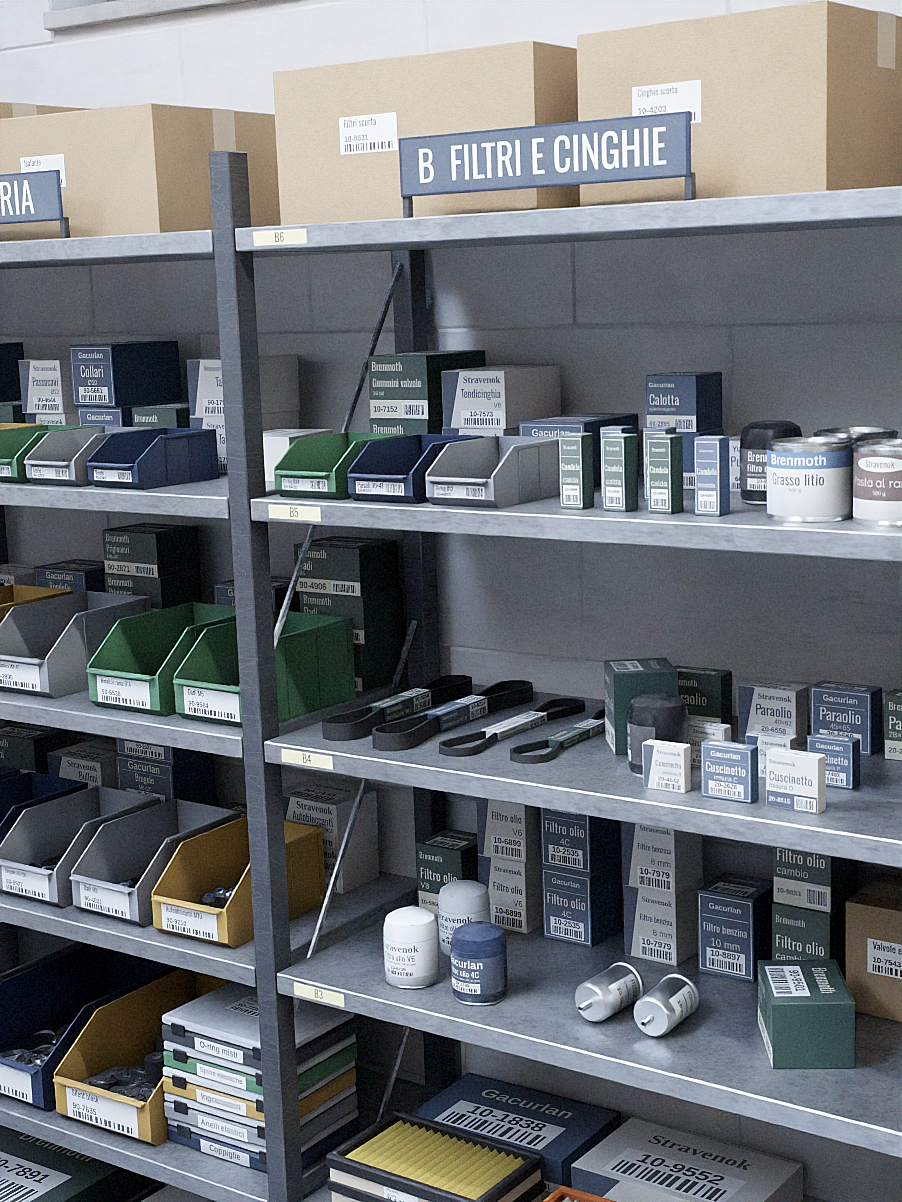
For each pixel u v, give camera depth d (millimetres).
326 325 2876
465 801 2872
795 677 2497
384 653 2800
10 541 3402
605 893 2616
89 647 2851
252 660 2473
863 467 1962
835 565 2435
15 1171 3242
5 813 3154
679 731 2223
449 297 2729
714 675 2415
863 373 2367
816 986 2217
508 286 2665
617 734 2344
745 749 2106
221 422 2755
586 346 2604
